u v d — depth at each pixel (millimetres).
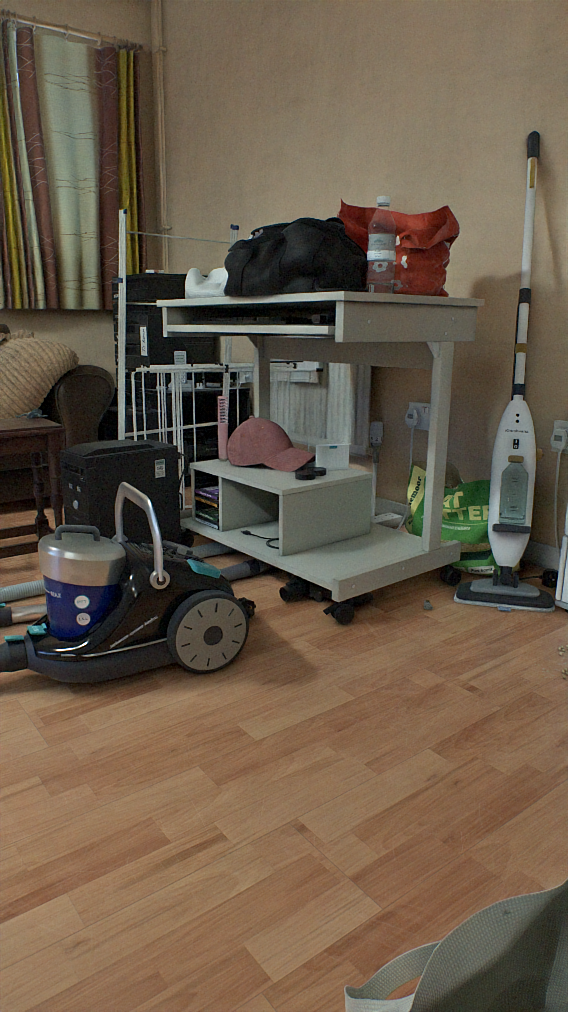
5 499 2508
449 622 1633
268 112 2721
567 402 1881
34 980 722
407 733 1185
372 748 1143
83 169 3223
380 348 1811
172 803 1006
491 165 1954
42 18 3043
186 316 2000
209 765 1095
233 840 933
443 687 1338
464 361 2141
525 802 1009
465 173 2029
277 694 1310
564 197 1794
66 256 3260
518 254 1931
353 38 2298
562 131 1768
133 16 3284
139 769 1083
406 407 2368
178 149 3311
